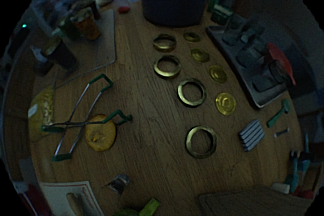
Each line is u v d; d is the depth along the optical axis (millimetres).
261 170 191
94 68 229
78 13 167
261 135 201
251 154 203
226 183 184
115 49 266
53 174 159
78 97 222
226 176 189
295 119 236
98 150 185
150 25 301
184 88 239
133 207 163
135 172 186
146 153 198
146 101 227
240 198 140
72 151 186
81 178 170
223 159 200
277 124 227
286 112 234
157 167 192
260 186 167
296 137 217
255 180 184
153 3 221
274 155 201
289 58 617
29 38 479
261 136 201
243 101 239
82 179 170
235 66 241
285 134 219
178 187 182
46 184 141
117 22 308
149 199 171
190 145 192
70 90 226
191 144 207
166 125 215
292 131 223
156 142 205
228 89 246
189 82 244
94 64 250
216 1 297
